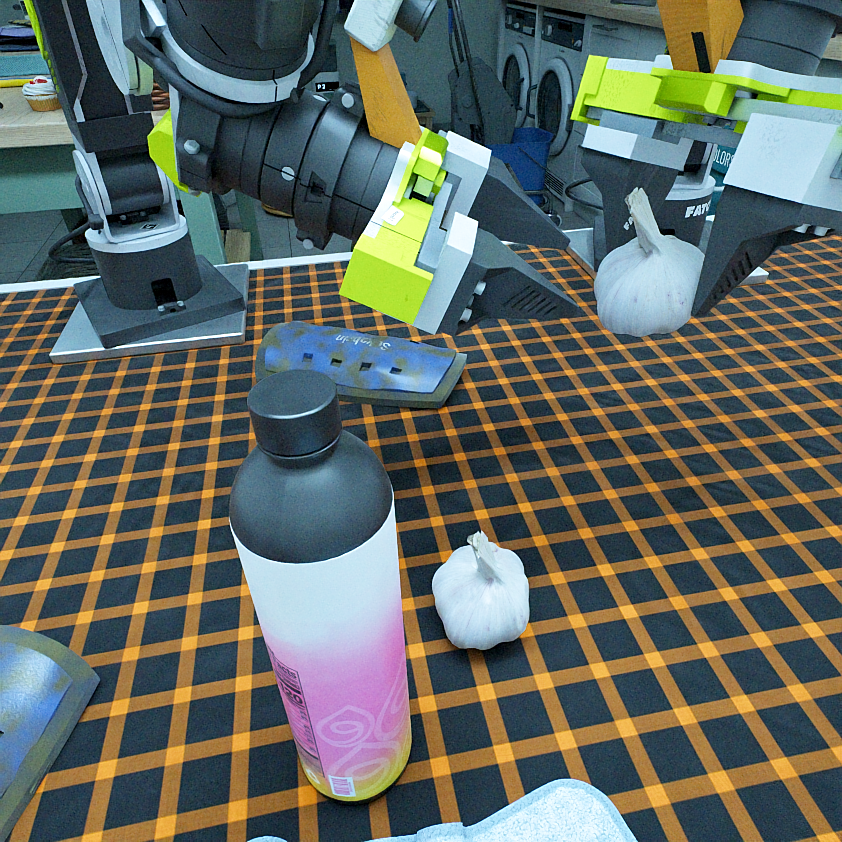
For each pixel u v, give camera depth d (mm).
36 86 1226
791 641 346
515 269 272
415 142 290
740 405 520
